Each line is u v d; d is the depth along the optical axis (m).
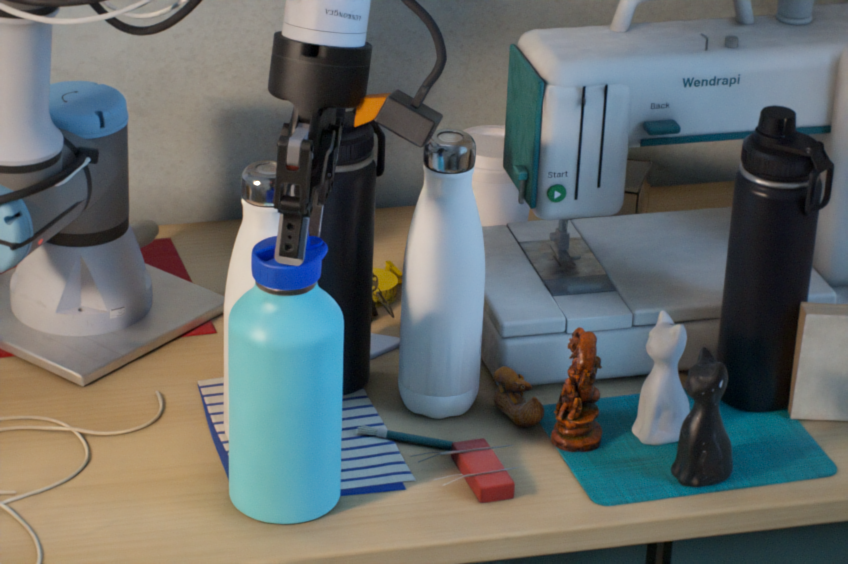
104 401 2.132
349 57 1.837
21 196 2.029
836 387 2.126
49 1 1.912
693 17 2.504
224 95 2.416
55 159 2.059
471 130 2.362
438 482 2.034
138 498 1.997
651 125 2.132
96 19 1.901
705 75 2.136
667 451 2.087
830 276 2.243
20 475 2.021
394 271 2.348
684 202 2.531
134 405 2.128
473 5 2.438
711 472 2.031
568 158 2.136
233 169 2.456
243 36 2.393
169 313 2.254
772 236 2.070
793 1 2.196
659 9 2.491
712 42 2.161
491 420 2.126
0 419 2.096
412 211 2.490
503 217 2.339
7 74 2.005
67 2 1.909
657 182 2.583
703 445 2.021
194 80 2.401
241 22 2.386
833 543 2.107
